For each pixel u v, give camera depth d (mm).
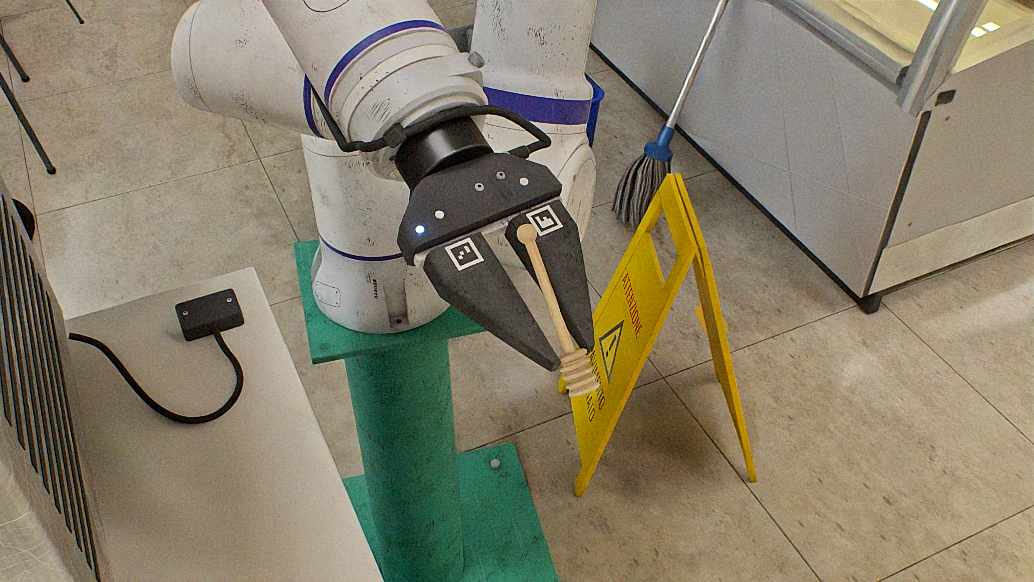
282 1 673
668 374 2177
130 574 789
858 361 2206
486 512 1899
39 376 705
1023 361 2206
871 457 2011
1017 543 1864
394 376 1344
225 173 2720
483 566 1813
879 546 1859
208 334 980
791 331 2275
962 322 2297
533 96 1034
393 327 1246
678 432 2058
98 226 2551
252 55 796
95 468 865
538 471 1985
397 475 1500
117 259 2457
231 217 2579
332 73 647
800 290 2376
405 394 1373
